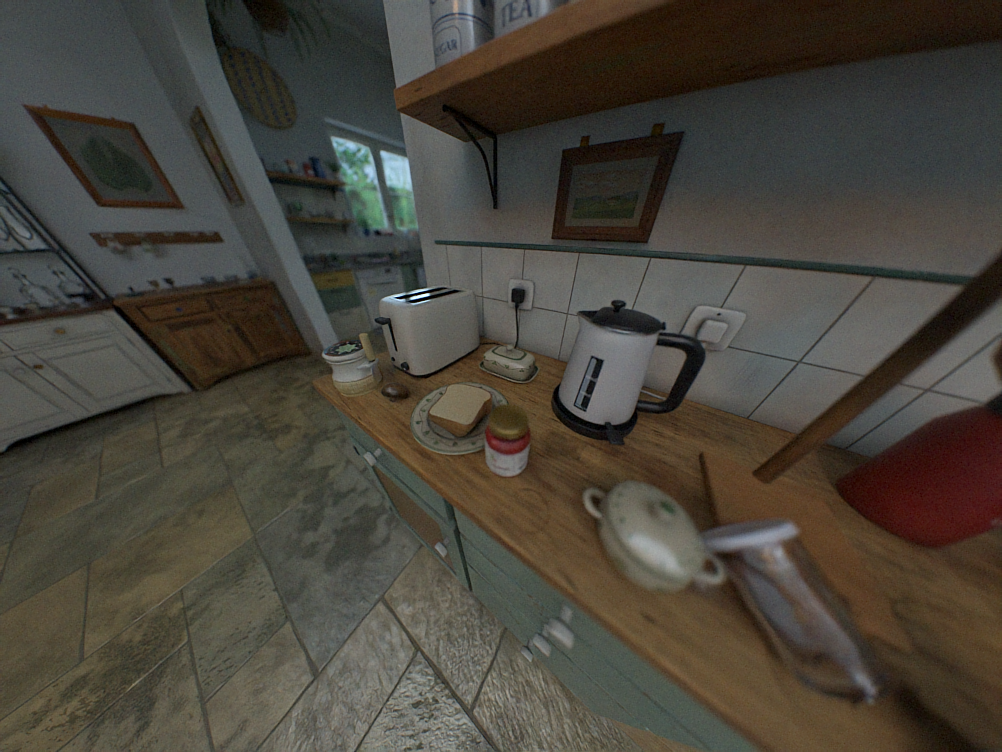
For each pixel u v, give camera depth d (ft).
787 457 0.949
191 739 1.861
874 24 0.632
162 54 4.082
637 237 1.380
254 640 2.388
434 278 2.680
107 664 2.174
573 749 1.894
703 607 0.723
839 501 1.024
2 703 1.909
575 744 1.915
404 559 3.067
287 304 7.107
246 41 5.566
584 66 0.909
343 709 2.045
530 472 1.146
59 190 4.325
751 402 1.454
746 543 0.646
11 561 2.820
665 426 1.439
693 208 1.225
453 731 1.965
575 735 1.954
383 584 2.837
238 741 1.871
